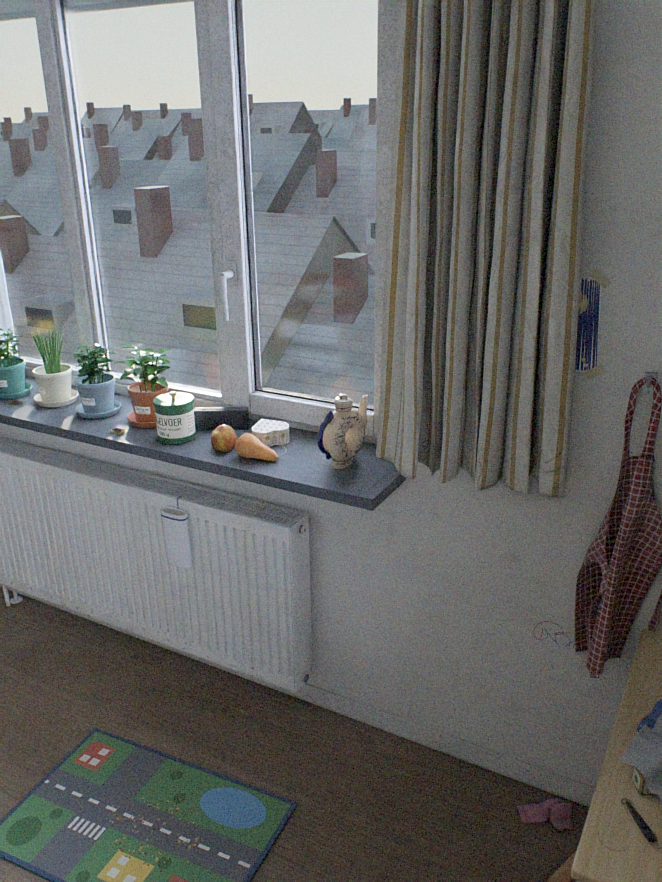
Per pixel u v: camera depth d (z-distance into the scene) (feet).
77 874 6.333
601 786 4.641
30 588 9.274
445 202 5.373
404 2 5.104
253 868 6.361
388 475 6.537
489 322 5.349
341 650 7.743
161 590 8.115
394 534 6.950
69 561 8.717
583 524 6.043
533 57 4.910
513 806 6.925
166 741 7.712
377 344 6.760
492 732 7.169
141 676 8.623
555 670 6.614
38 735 7.812
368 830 6.713
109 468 8.227
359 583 7.338
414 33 5.213
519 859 6.430
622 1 4.764
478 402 5.698
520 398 5.534
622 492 5.783
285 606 7.329
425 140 5.183
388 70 5.919
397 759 7.453
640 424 5.573
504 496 6.293
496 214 5.074
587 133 4.819
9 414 8.045
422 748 7.578
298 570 7.238
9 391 8.493
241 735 7.773
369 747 7.600
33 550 8.981
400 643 7.343
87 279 8.311
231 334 7.493
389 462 6.785
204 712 8.083
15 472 8.645
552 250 5.069
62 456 8.554
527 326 5.322
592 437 5.776
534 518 6.229
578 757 6.800
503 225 5.109
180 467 7.972
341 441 6.487
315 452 7.012
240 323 7.396
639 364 5.437
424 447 6.252
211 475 7.797
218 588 7.678
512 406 5.632
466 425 6.057
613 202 5.169
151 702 8.234
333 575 7.462
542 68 4.731
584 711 6.612
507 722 7.046
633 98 4.910
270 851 6.534
